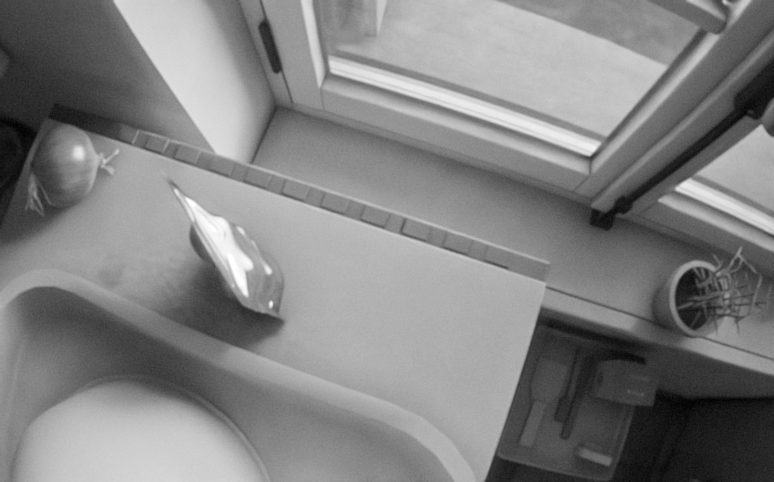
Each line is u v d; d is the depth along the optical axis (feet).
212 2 1.740
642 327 2.555
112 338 1.578
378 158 2.738
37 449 0.992
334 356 1.597
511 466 5.478
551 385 3.334
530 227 2.669
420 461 1.501
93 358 1.559
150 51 1.485
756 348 2.525
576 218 2.685
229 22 1.933
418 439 1.382
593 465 3.213
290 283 1.647
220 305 1.625
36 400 1.507
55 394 1.519
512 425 3.281
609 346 3.296
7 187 3.198
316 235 1.685
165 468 1.122
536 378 3.344
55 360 1.549
